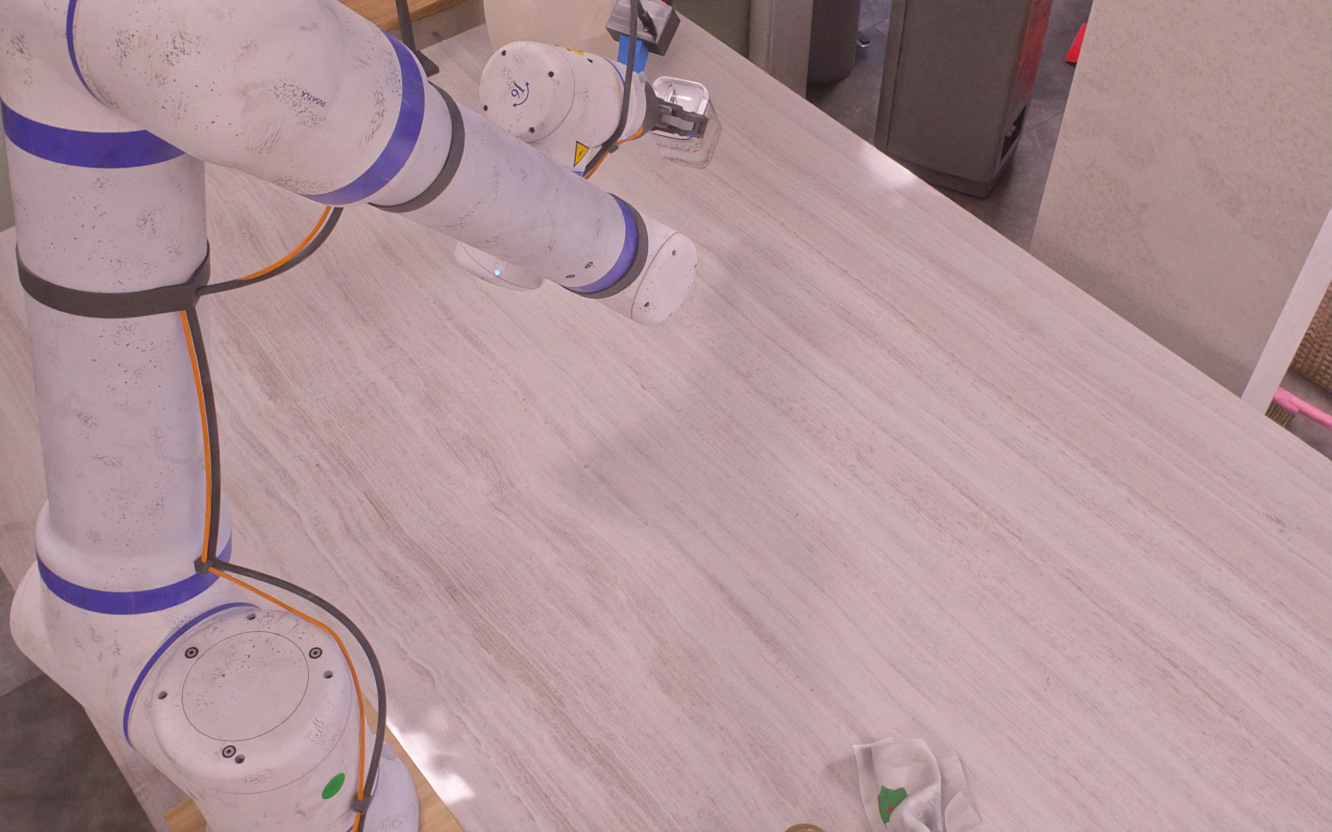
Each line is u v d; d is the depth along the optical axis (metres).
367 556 1.558
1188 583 1.527
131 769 1.389
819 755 1.393
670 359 1.757
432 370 1.747
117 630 1.148
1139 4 1.870
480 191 1.035
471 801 1.363
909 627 1.492
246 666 1.132
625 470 1.638
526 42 1.318
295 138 0.836
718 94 2.127
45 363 1.021
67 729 2.426
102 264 0.960
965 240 1.902
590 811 1.355
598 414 1.696
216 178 2.000
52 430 1.058
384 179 0.924
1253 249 1.912
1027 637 1.483
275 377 1.741
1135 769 1.381
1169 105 1.910
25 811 2.326
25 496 1.619
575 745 1.402
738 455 1.652
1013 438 1.667
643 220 1.303
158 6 0.793
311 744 1.096
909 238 1.906
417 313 1.815
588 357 1.760
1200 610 1.504
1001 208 3.327
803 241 1.903
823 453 1.653
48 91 0.885
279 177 0.881
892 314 1.808
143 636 1.158
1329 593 1.518
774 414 1.694
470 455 1.655
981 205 3.335
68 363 1.010
